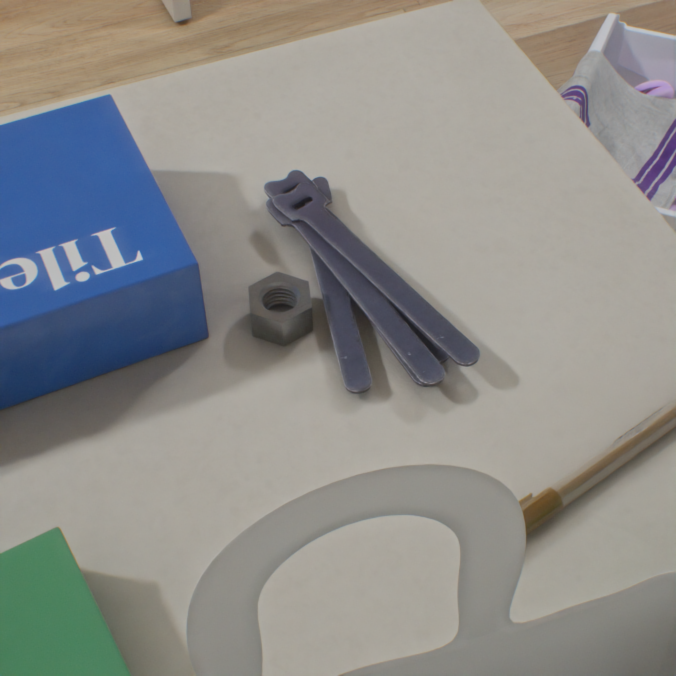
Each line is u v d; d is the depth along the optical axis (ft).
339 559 1.690
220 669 0.925
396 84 2.404
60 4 7.965
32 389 1.874
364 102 2.368
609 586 1.653
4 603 1.543
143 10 7.900
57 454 1.820
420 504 0.850
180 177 2.233
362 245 2.028
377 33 2.521
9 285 1.822
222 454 1.814
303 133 2.309
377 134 2.303
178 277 1.848
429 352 1.882
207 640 0.891
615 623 1.076
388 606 1.640
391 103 2.365
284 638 1.612
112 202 1.941
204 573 0.830
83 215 1.922
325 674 1.577
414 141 2.287
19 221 1.916
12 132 2.064
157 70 7.465
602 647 1.100
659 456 1.795
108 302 1.821
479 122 2.320
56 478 1.791
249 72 2.441
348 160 2.254
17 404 1.886
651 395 1.871
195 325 1.933
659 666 1.160
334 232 2.048
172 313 1.893
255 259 2.087
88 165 2.002
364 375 1.876
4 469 1.804
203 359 1.939
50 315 1.790
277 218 2.091
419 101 2.367
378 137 2.297
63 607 1.537
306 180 2.166
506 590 0.973
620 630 1.091
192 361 1.937
